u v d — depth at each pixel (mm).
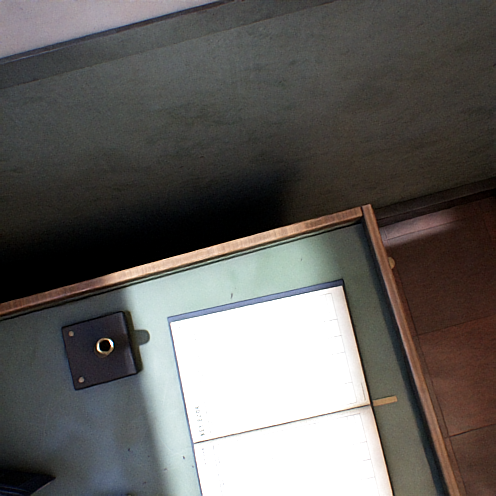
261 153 724
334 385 633
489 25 544
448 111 761
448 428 1327
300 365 637
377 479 615
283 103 592
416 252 1389
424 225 1398
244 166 756
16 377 653
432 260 1385
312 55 508
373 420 624
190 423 631
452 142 917
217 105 555
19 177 595
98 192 703
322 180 931
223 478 618
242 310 648
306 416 633
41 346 658
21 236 792
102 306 663
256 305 649
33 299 643
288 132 677
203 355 641
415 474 628
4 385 652
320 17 450
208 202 877
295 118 641
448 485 604
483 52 602
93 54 410
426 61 586
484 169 1191
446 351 1353
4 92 434
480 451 1318
